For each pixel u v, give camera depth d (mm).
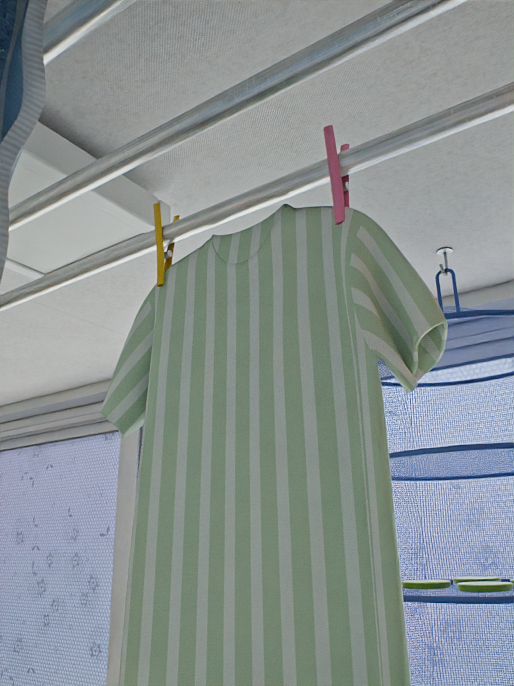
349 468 423
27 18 156
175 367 528
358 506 413
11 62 168
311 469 432
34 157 588
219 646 430
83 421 1726
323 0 491
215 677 424
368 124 637
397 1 345
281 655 405
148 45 533
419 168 712
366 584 396
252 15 505
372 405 393
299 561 417
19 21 180
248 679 412
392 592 359
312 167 496
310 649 398
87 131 641
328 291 466
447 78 575
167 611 456
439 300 872
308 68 381
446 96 598
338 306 459
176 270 571
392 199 774
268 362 474
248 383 482
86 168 492
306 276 476
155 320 565
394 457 671
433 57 550
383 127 642
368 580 396
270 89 398
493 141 665
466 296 1052
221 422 487
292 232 497
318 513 422
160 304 566
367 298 421
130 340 572
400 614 356
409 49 541
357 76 572
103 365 1435
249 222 824
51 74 564
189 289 553
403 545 881
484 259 937
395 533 372
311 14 504
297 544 421
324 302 464
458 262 946
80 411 1682
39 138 595
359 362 411
